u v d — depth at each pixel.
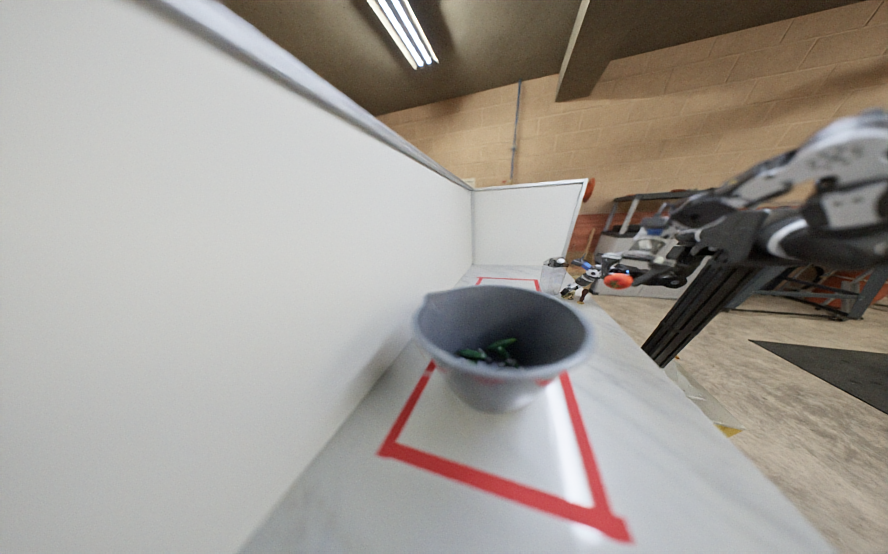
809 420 0.873
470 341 0.531
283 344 0.252
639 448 0.310
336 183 0.303
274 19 1.150
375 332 0.437
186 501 0.184
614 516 0.242
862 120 0.230
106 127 0.131
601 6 0.972
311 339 0.289
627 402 0.385
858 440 0.792
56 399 0.124
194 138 0.167
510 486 0.273
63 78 0.117
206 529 0.199
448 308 0.454
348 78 1.648
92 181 0.128
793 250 0.342
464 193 1.087
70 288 0.125
